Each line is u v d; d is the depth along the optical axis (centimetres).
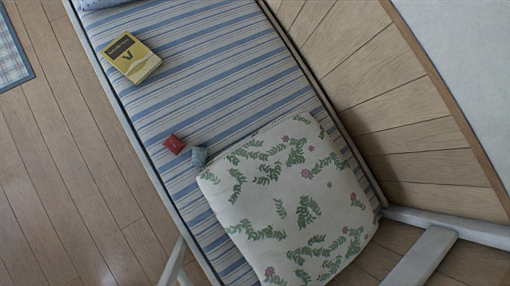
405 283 56.5
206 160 73.5
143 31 78.0
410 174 74.9
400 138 71.4
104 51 70.7
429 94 55.2
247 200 59.6
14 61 100.1
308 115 72.1
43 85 101.9
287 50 91.8
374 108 75.4
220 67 82.3
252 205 60.0
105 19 75.6
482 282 47.9
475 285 48.3
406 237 76.9
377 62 64.9
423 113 59.5
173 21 81.8
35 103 99.3
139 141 75.0
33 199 91.1
